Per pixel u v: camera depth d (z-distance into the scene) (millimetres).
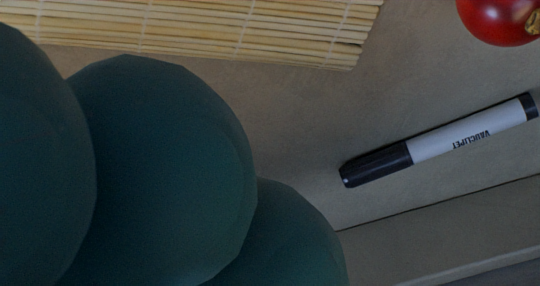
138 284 57
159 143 54
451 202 569
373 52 433
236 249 61
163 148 54
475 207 561
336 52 411
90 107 55
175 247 55
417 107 480
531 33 351
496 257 534
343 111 470
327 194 539
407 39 430
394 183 543
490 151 533
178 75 60
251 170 62
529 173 565
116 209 53
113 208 53
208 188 55
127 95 55
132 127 54
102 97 55
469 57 451
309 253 70
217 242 58
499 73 468
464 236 550
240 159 60
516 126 515
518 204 554
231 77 429
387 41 428
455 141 488
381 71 447
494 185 569
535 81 480
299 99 454
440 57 447
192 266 57
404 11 412
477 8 355
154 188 53
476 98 483
